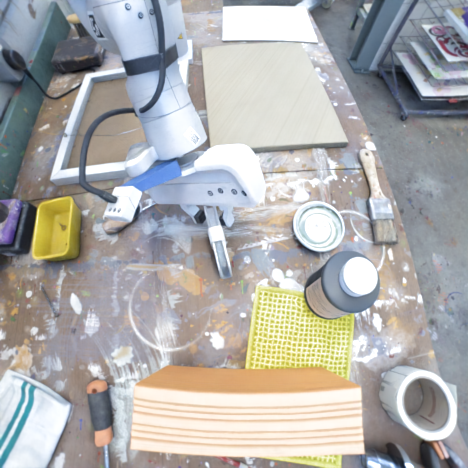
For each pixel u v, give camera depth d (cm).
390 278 42.5
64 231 46.2
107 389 35.6
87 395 36.1
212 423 22.5
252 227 46.3
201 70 62.1
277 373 33.4
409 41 164.1
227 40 66.6
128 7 18.9
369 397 35.6
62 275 43.4
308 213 46.0
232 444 21.8
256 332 39.7
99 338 39.6
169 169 30.2
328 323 39.9
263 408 23.1
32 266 44.0
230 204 33.8
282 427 22.3
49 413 34.0
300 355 38.3
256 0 234.2
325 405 23.0
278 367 37.7
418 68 157.4
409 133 165.2
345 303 31.0
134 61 22.4
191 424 22.5
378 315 40.3
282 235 45.7
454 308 121.6
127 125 54.3
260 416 22.7
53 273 43.5
